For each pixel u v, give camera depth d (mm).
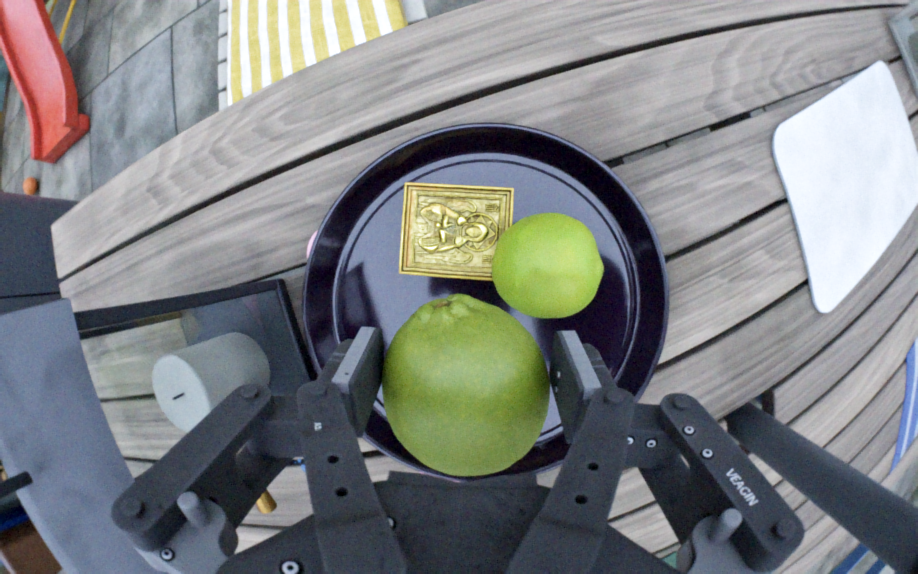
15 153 1389
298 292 297
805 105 251
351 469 61
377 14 573
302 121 307
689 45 271
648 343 245
